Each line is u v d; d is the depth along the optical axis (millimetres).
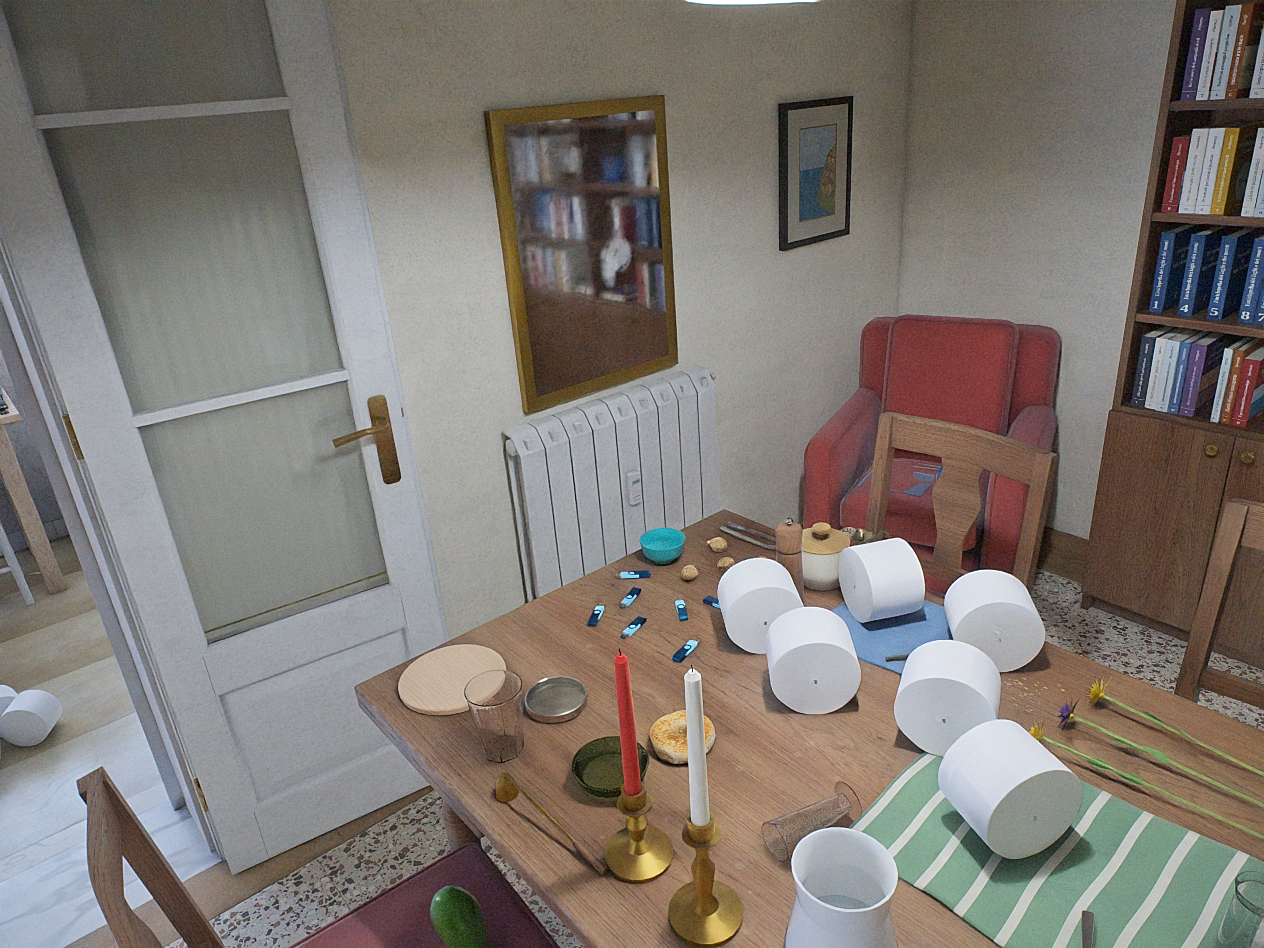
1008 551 2531
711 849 1113
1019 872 1046
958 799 1072
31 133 1455
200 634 1868
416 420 2157
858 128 2931
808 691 1315
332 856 2123
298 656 1997
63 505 1945
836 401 3265
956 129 2964
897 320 2955
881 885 868
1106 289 2755
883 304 3292
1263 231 2373
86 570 2011
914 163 3121
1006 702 1324
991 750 1058
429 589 2125
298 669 2019
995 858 1066
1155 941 953
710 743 1273
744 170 2645
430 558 2147
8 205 1468
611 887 1072
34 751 2566
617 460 2492
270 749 2036
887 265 3243
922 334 2896
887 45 2913
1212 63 2128
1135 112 2540
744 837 1127
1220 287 2285
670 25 2329
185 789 2144
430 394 2162
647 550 1756
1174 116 2248
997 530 2522
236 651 1916
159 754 2236
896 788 1179
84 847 2209
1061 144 2723
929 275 3215
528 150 2129
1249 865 1029
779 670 1303
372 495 1983
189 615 1838
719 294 2718
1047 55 2673
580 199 2264
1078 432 2969
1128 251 2672
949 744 1213
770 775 1223
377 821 2216
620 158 2311
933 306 3242
